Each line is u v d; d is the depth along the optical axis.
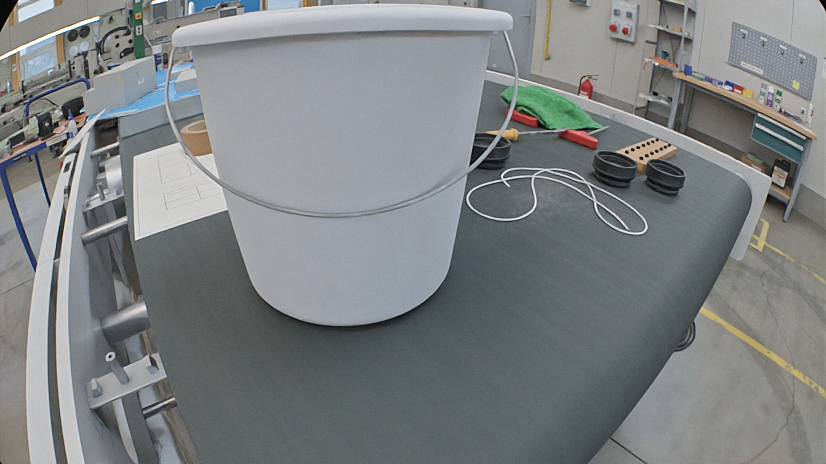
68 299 0.385
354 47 0.232
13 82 4.286
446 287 0.449
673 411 1.217
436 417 0.312
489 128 0.921
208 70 0.257
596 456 1.104
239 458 0.265
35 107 3.131
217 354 0.350
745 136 3.107
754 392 1.224
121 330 0.546
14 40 3.065
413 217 0.333
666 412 1.217
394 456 0.281
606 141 0.918
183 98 1.243
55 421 0.352
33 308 0.420
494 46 5.355
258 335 0.376
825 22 1.814
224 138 0.288
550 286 0.454
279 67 0.236
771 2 2.241
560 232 0.552
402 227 0.333
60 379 0.285
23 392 1.025
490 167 0.716
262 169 0.287
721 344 1.476
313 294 0.356
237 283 0.438
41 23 3.308
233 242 0.505
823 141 2.350
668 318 0.427
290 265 0.339
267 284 0.372
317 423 0.301
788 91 2.513
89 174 0.866
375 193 0.302
